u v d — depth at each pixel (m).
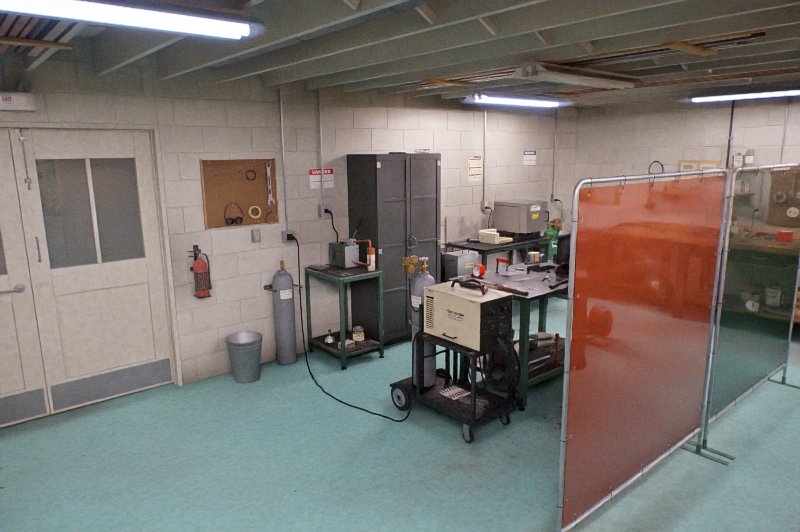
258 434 3.672
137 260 4.194
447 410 3.620
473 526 2.749
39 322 3.842
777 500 2.922
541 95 5.615
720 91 5.198
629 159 6.936
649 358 2.760
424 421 3.821
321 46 3.088
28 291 3.773
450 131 5.952
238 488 3.084
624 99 6.375
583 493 2.526
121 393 4.260
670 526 2.732
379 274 4.848
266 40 2.735
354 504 2.932
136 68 3.917
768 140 5.767
